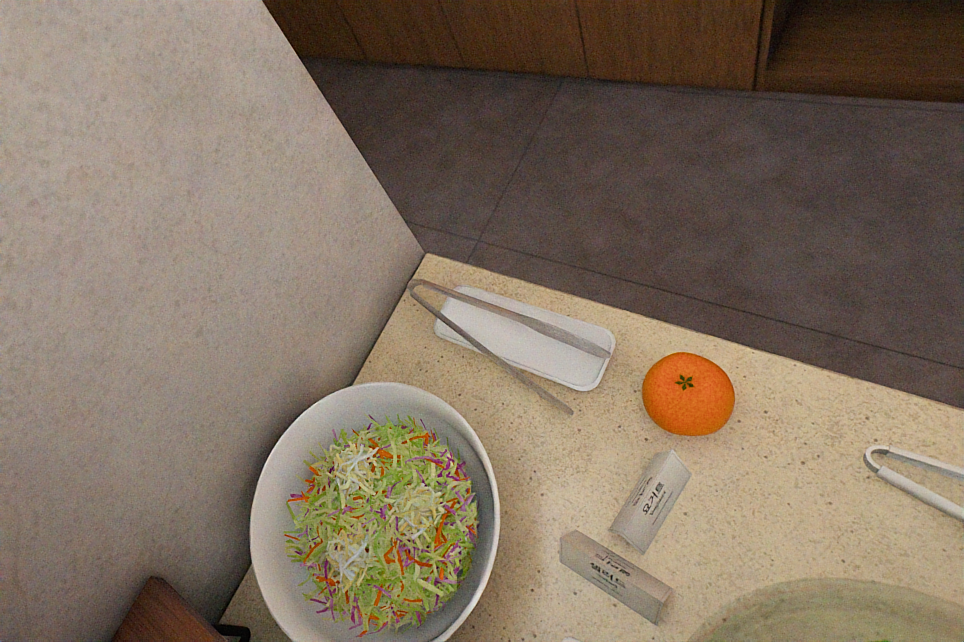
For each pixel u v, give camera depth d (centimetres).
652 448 46.6
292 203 48.5
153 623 43.3
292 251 49.9
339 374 59.5
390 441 49.3
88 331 37.5
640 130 165.7
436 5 186.5
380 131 210.4
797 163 142.6
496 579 46.5
